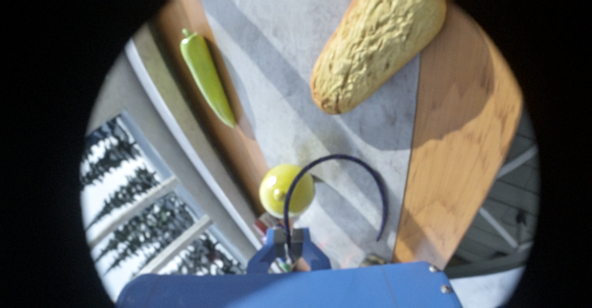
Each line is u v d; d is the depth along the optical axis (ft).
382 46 0.275
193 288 0.338
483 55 0.242
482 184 0.366
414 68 0.321
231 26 0.529
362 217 0.727
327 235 1.062
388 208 0.601
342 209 0.785
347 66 0.329
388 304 0.334
